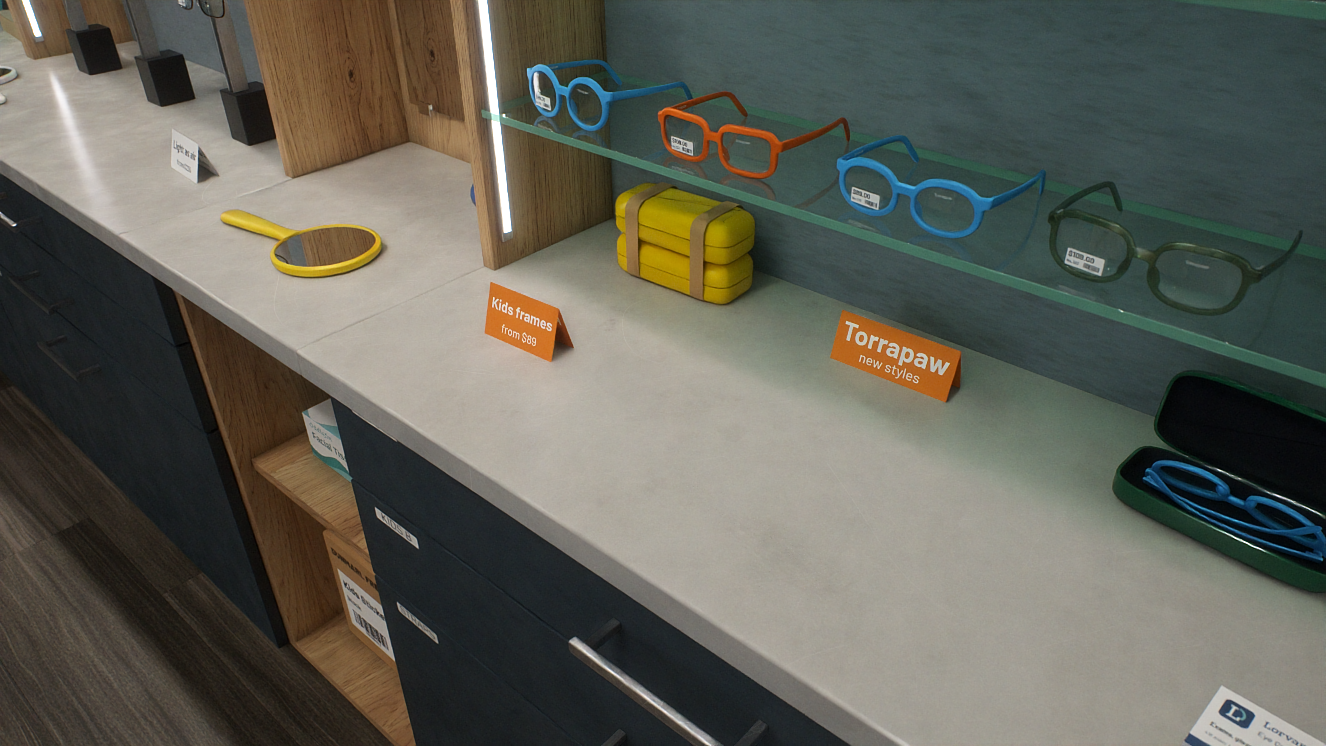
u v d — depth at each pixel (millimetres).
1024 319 798
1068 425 749
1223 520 651
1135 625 578
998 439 735
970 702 533
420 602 972
